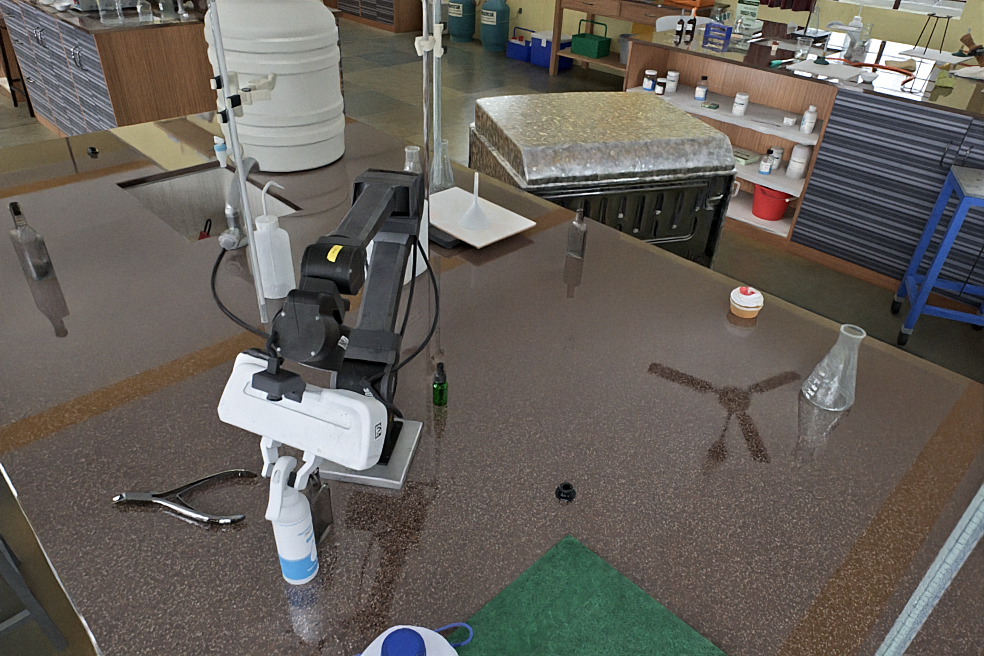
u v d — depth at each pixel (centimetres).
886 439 113.5
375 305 99.0
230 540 90.7
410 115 549.2
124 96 367.6
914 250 327.5
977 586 90.0
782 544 94.3
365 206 88.4
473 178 201.5
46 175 188.8
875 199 331.6
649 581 88.3
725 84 406.2
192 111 396.1
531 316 140.0
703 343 134.7
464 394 118.2
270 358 71.1
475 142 245.0
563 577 87.8
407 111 557.8
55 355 122.0
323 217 174.6
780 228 377.8
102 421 108.4
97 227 164.2
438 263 157.0
